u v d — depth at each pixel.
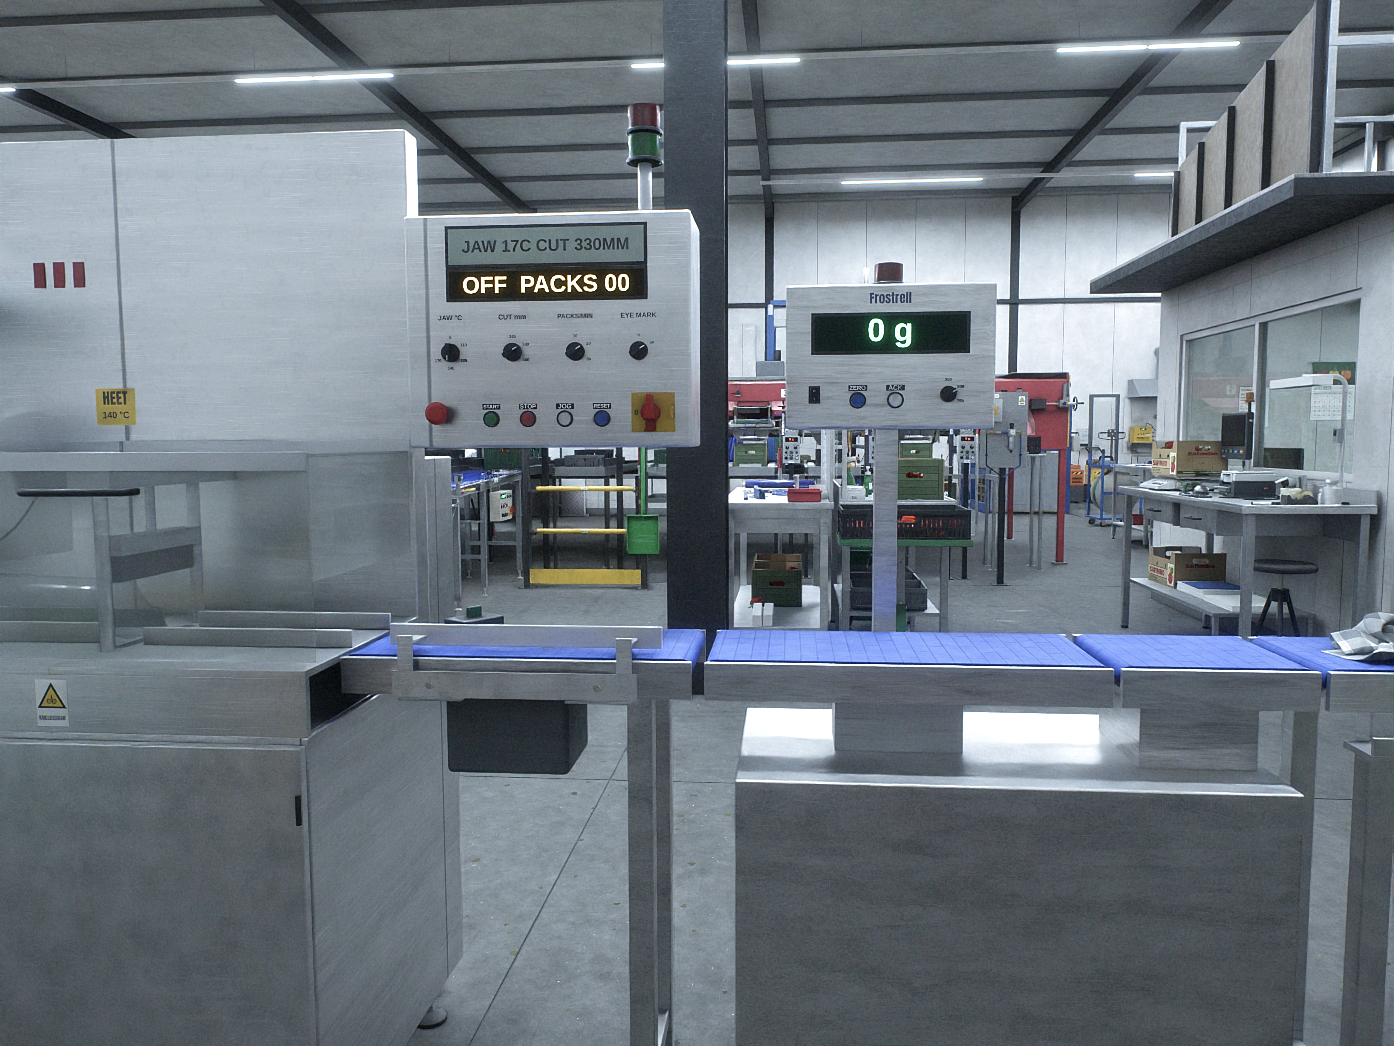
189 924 1.498
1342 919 2.585
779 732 1.703
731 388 9.966
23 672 1.510
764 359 20.781
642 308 1.720
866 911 1.465
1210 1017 1.433
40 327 1.935
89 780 1.493
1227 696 1.459
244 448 1.898
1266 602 5.034
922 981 1.467
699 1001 2.221
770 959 1.484
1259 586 5.940
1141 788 1.425
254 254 1.886
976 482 8.353
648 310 1.720
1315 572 4.860
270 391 1.905
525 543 8.314
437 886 2.026
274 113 14.793
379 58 12.672
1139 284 7.109
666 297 1.715
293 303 1.887
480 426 1.762
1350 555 4.976
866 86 13.757
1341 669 1.455
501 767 1.612
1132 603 7.477
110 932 1.510
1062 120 15.273
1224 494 5.618
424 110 14.685
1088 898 1.435
